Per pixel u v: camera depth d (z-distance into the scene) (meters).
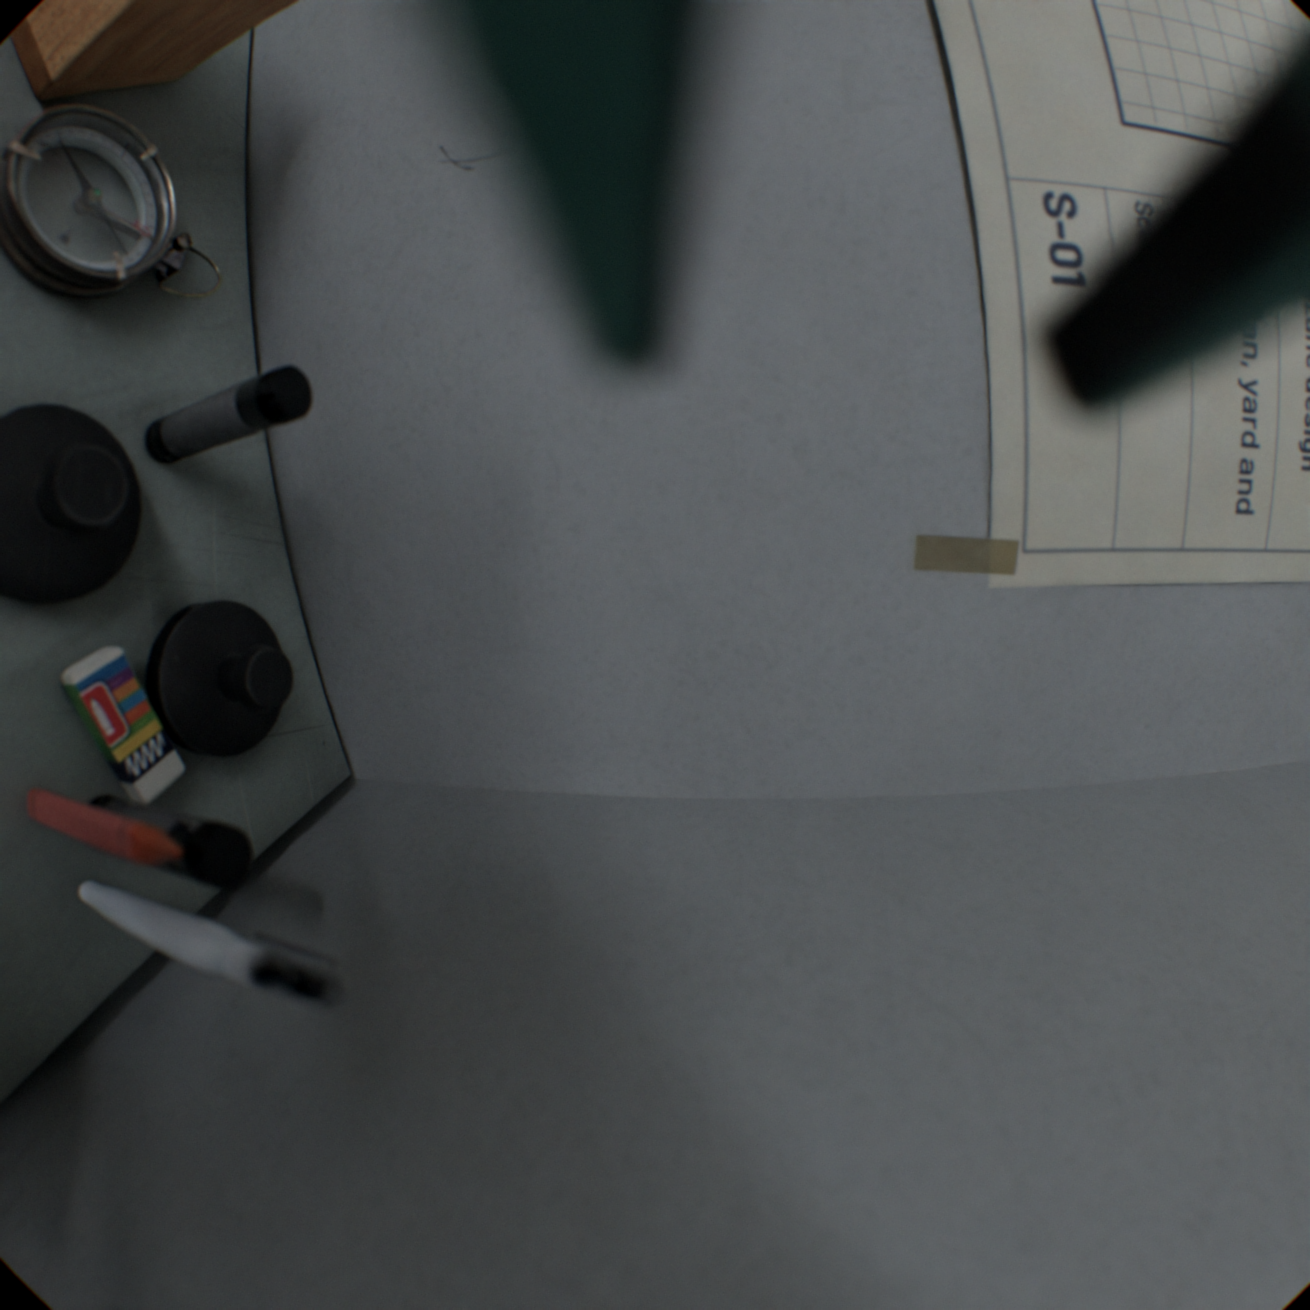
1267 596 0.200
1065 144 0.151
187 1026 0.147
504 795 0.308
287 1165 0.107
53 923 0.122
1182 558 0.204
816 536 0.236
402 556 0.271
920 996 0.160
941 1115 0.119
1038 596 0.227
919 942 0.183
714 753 0.282
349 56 0.176
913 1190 0.100
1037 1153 0.100
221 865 0.132
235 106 0.166
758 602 0.251
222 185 0.176
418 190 0.203
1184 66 0.118
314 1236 0.089
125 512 0.152
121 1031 0.137
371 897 0.227
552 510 0.251
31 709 0.126
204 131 0.155
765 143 0.179
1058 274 0.175
